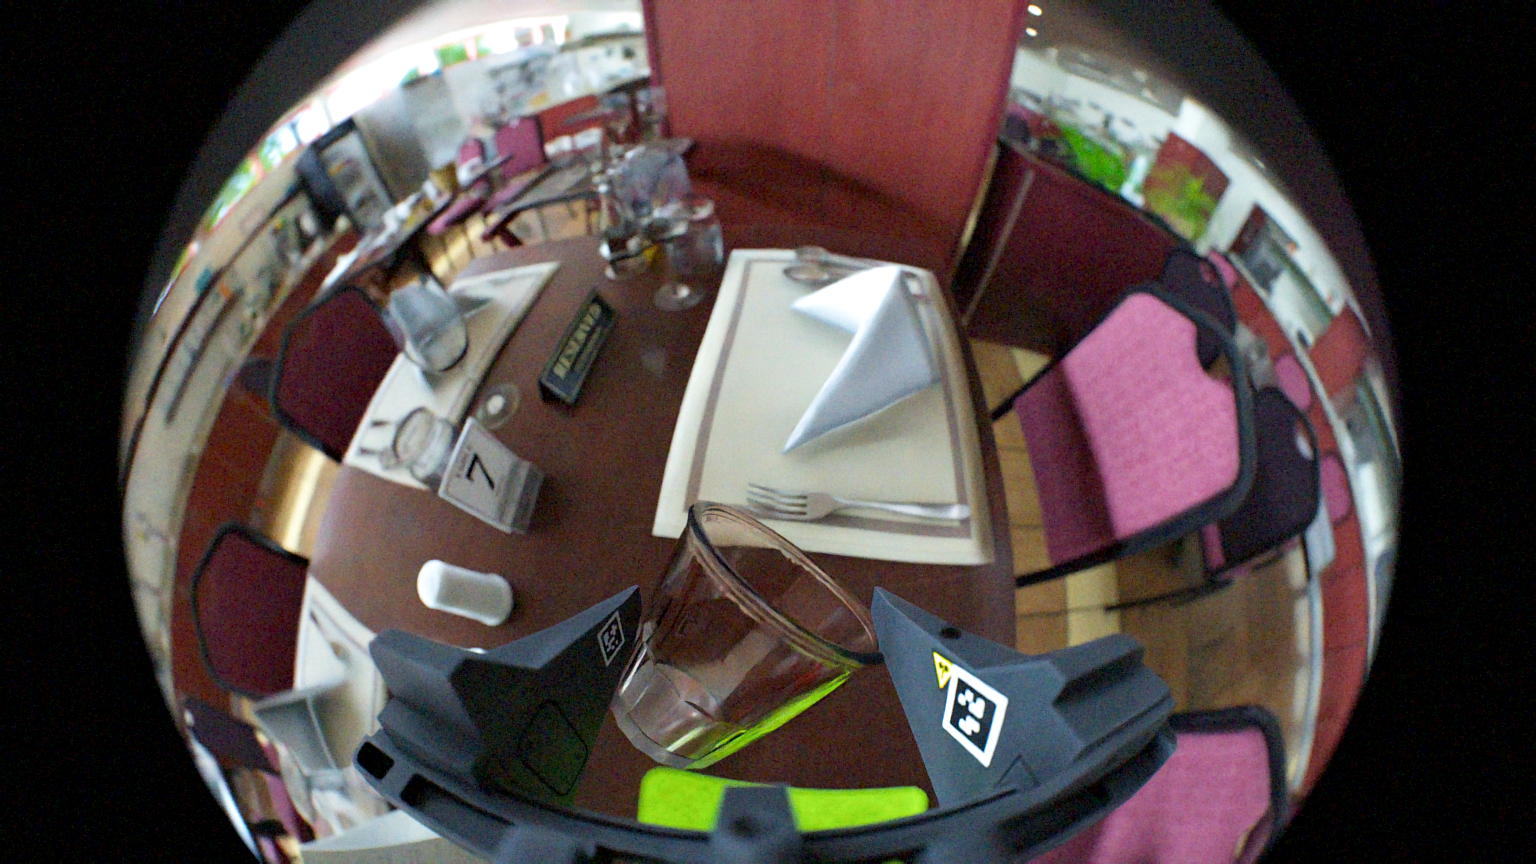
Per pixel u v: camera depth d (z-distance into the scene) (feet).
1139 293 1.101
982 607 0.857
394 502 1.024
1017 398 2.106
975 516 0.973
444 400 1.239
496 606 0.812
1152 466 1.031
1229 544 1.356
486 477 0.862
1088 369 1.457
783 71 2.028
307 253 4.125
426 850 0.257
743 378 1.215
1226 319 1.297
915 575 0.913
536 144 4.894
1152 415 1.044
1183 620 2.497
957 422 1.118
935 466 1.050
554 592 0.901
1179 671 2.170
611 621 0.302
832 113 2.365
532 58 8.897
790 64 1.957
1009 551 0.925
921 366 1.098
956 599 0.874
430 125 5.546
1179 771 0.378
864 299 1.056
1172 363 0.919
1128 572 2.983
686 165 2.698
